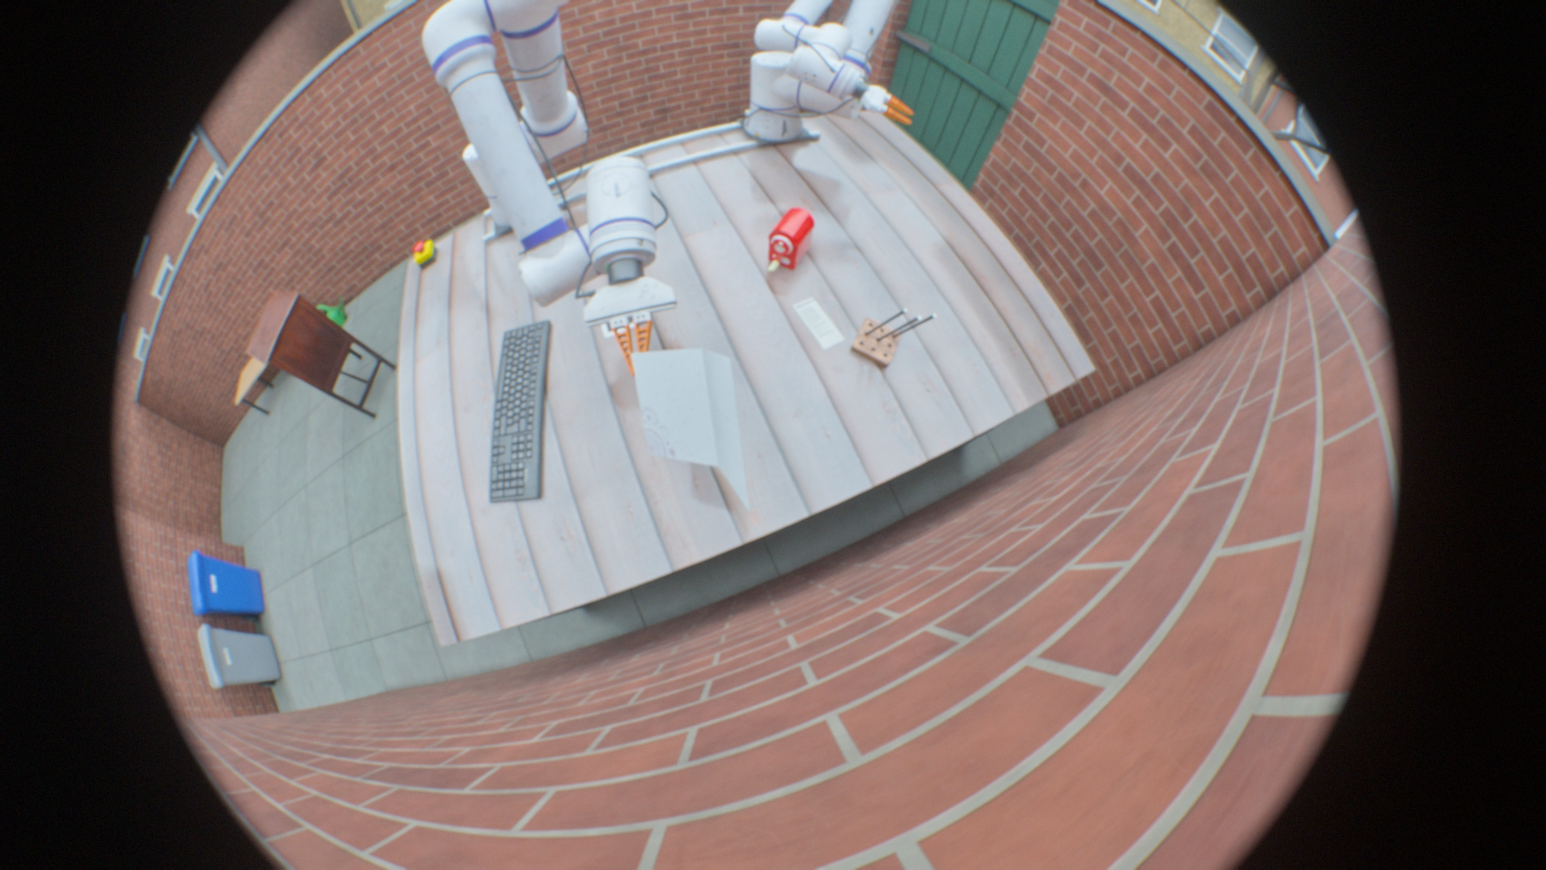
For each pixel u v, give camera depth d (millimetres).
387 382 1837
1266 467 115
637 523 777
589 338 891
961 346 904
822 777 159
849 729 202
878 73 1712
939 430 842
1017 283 975
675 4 1351
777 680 352
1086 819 51
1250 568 79
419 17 609
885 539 1206
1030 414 1835
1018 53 919
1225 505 138
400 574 1531
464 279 954
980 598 317
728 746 236
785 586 1151
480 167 753
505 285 941
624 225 484
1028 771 93
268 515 1522
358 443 1722
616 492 793
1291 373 138
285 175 761
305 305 1034
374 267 1976
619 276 510
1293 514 64
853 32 737
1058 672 144
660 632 1158
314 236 1335
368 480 1662
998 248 1012
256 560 1394
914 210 1037
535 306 919
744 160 1084
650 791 189
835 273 952
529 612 717
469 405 841
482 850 108
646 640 1066
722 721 290
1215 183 455
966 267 979
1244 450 160
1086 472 527
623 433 828
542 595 729
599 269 538
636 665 699
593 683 627
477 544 751
